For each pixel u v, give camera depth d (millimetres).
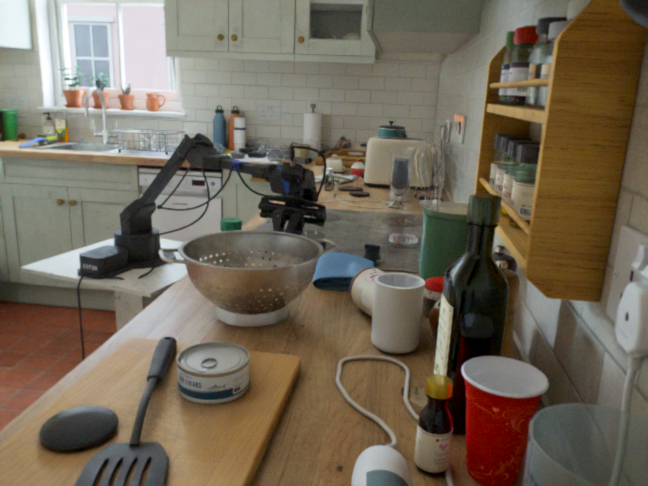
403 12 1648
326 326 918
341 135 3357
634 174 504
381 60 3219
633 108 513
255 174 1381
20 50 3488
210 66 3357
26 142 3378
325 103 3322
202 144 1470
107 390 665
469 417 553
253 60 3315
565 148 530
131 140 3048
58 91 3645
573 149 529
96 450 556
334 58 2945
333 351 831
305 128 3233
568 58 510
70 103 3531
